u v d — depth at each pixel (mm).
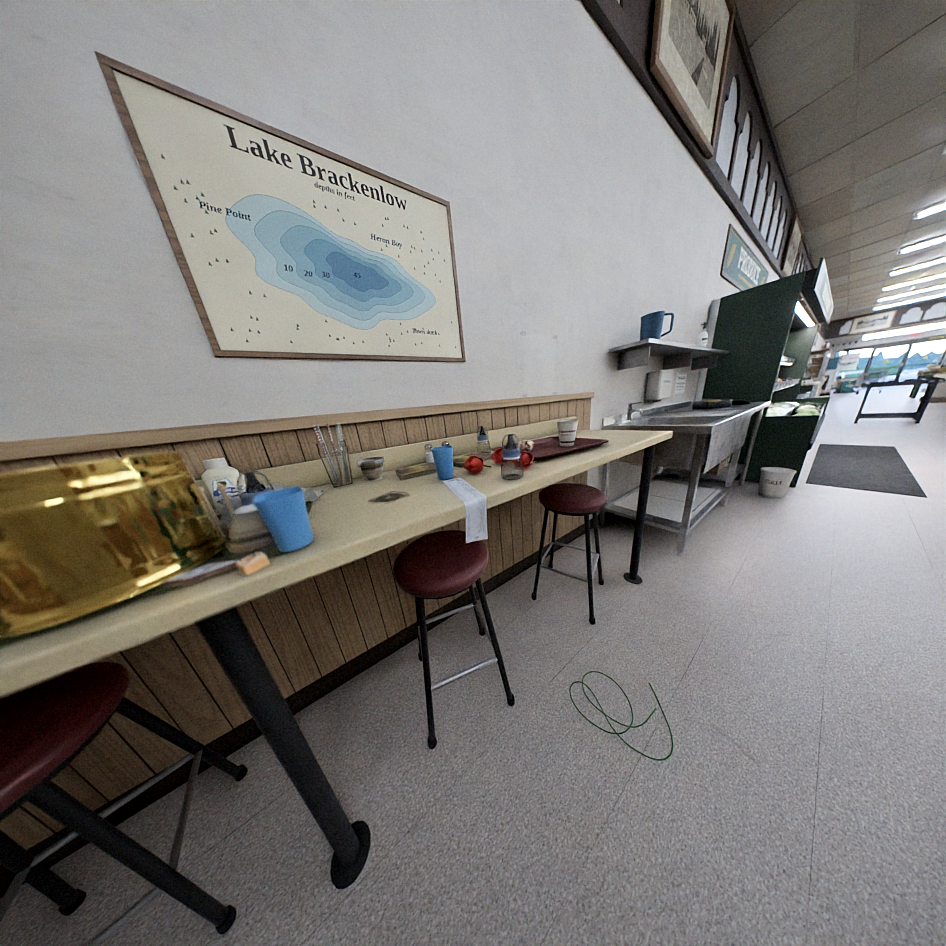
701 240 2104
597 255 1385
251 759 810
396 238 803
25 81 434
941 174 3275
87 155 479
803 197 3425
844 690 824
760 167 2498
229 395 658
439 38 764
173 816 705
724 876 535
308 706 946
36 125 446
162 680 692
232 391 660
